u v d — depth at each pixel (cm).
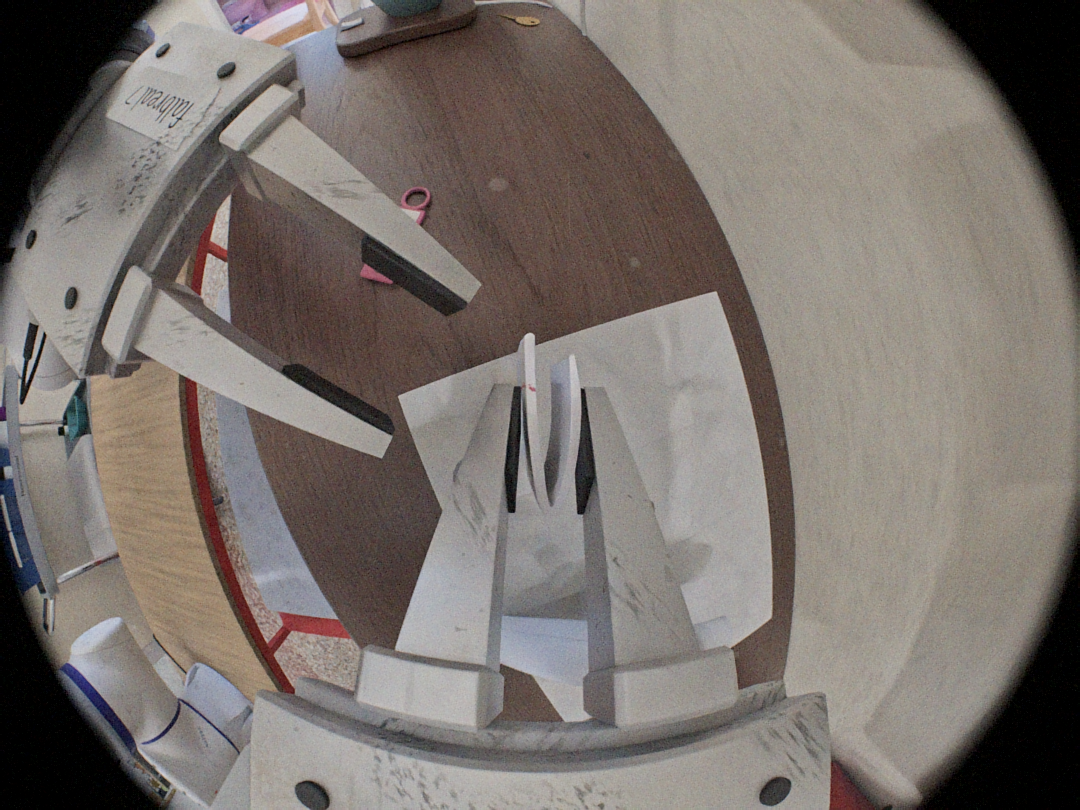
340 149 16.0
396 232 6.7
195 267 26.5
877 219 8.6
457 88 17.0
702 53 11.6
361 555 16.9
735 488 20.3
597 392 9.8
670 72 15.2
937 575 7.2
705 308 19.7
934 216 5.1
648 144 19.2
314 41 14.0
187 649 22.8
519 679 18.4
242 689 25.0
